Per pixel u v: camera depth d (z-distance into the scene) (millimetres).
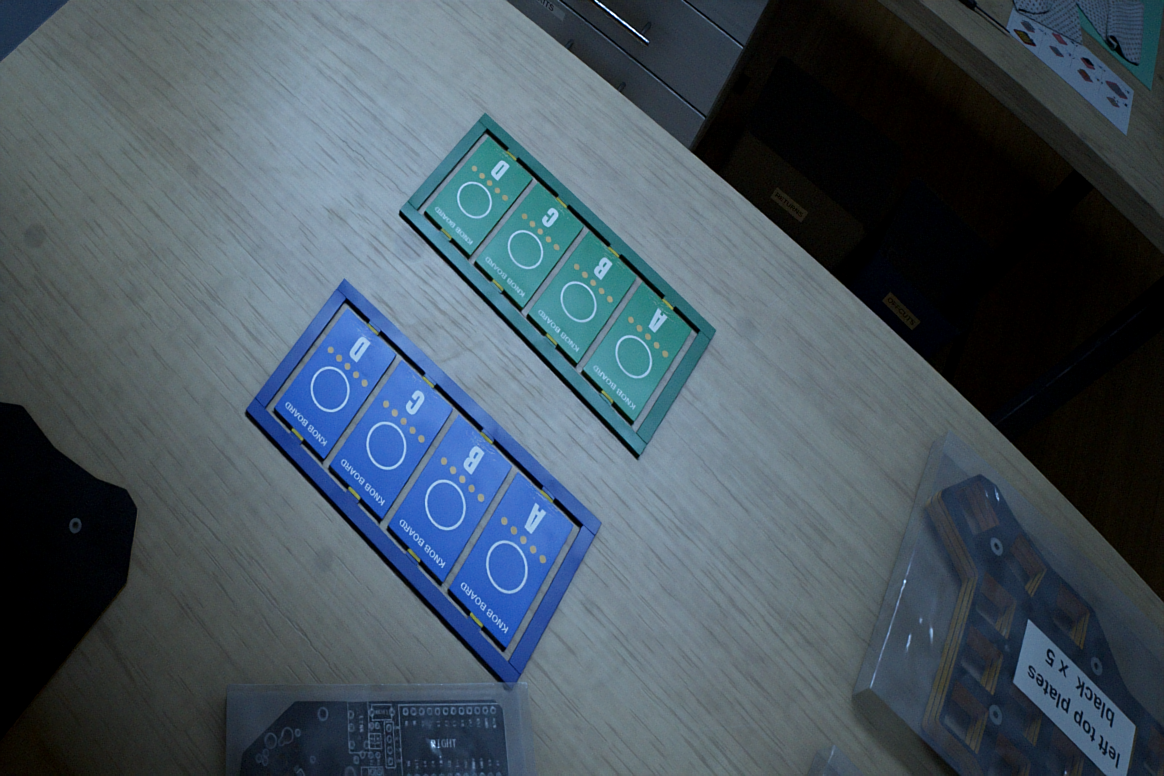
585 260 303
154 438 279
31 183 319
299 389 284
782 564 261
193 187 318
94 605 256
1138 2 1038
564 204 313
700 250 307
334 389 284
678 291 300
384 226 311
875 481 272
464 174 318
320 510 269
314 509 269
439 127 329
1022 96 977
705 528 266
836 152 1615
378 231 310
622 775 238
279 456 276
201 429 280
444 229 308
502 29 349
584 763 240
